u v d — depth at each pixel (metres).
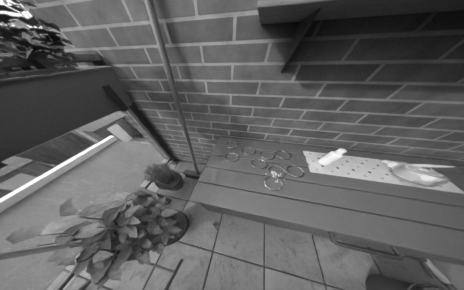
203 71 0.443
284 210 0.402
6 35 0.230
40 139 0.274
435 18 0.254
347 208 0.403
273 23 0.304
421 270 0.612
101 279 0.295
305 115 0.510
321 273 0.616
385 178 0.485
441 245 0.322
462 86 0.334
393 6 0.198
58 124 0.294
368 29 0.284
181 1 0.308
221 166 0.560
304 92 0.433
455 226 0.354
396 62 0.321
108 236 0.290
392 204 0.407
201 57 0.406
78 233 0.242
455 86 0.337
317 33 0.306
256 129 0.640
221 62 0.406
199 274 0.622
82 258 0.264
